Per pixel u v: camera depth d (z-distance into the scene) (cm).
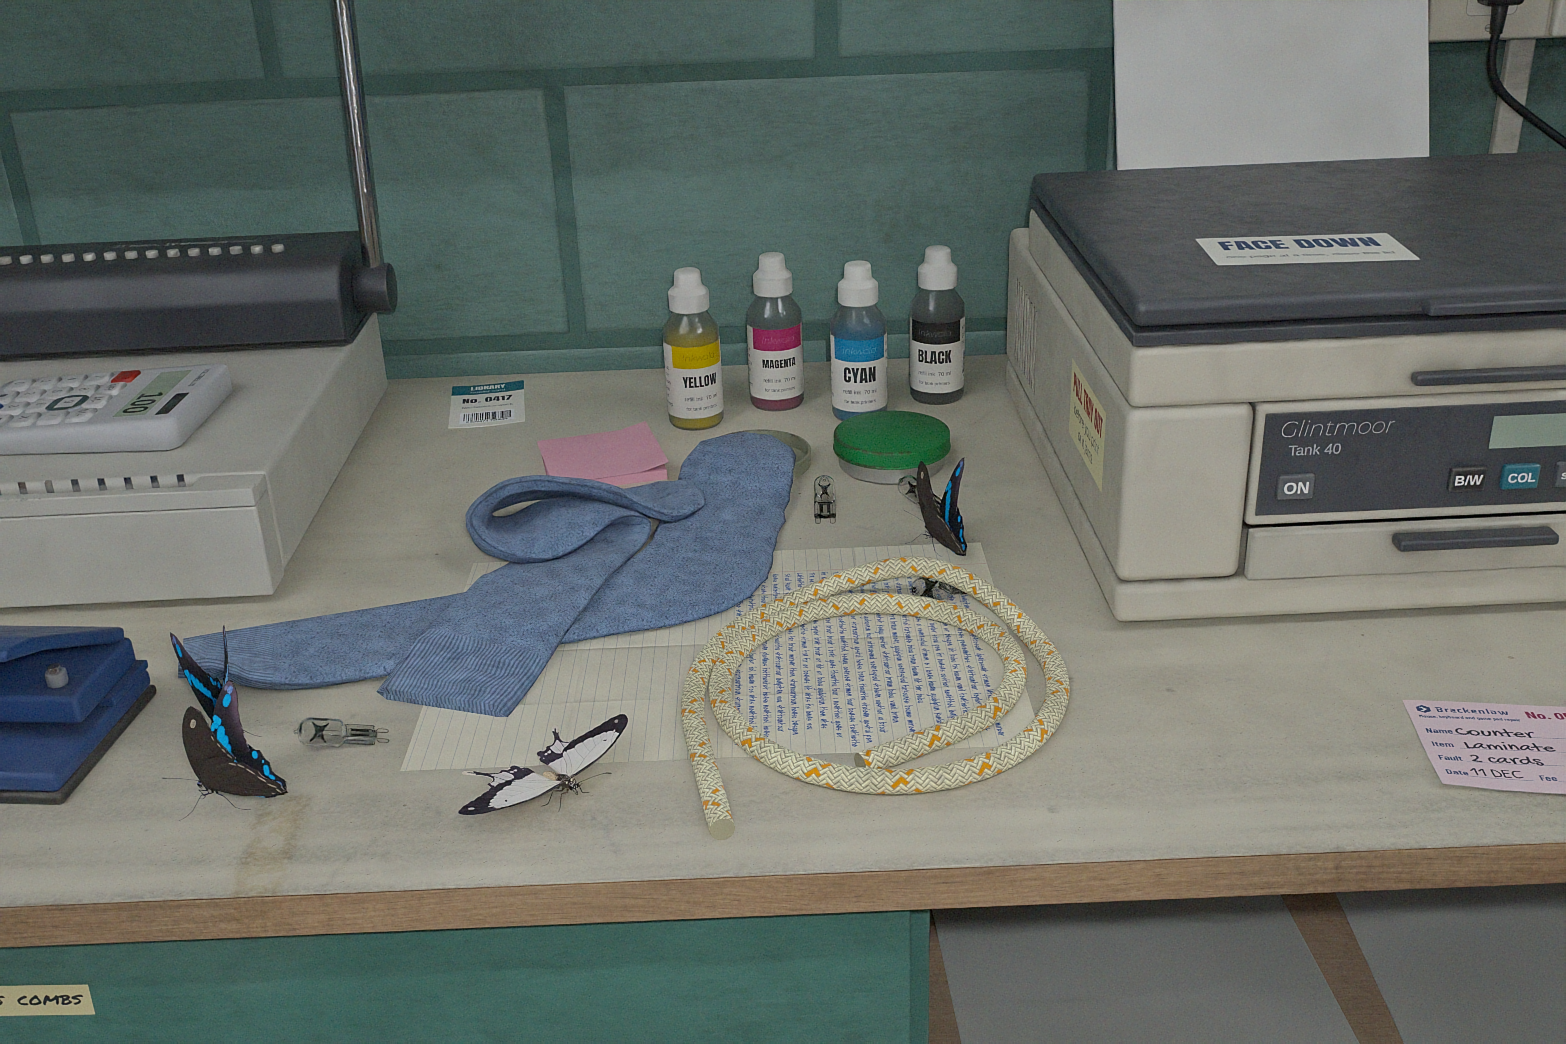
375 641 80.0
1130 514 76.4
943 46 110.3
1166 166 102.6
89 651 74.5
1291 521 76.8
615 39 109.6
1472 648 76.9
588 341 119.3
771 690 75.7
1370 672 75.2
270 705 76.2
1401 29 102.1
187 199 113.8
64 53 109.3
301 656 78.9
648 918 63.8
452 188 113.9
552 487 88.7
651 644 80.2
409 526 94.5
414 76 110.6
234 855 65.4
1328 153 102.7
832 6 109.1
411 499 98.2
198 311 102.6
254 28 108.9
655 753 71.1
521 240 115.6
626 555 87.3
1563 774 66.7
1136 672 76.0
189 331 103.2
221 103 111.0
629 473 98.9
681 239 115.9
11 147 112.2
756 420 108.4
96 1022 67.8
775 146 113.1
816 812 66.6
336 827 66.9
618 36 109.5
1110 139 113.3
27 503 82.6
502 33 109.3
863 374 105.3
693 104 111.7
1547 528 76.3
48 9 108.0
